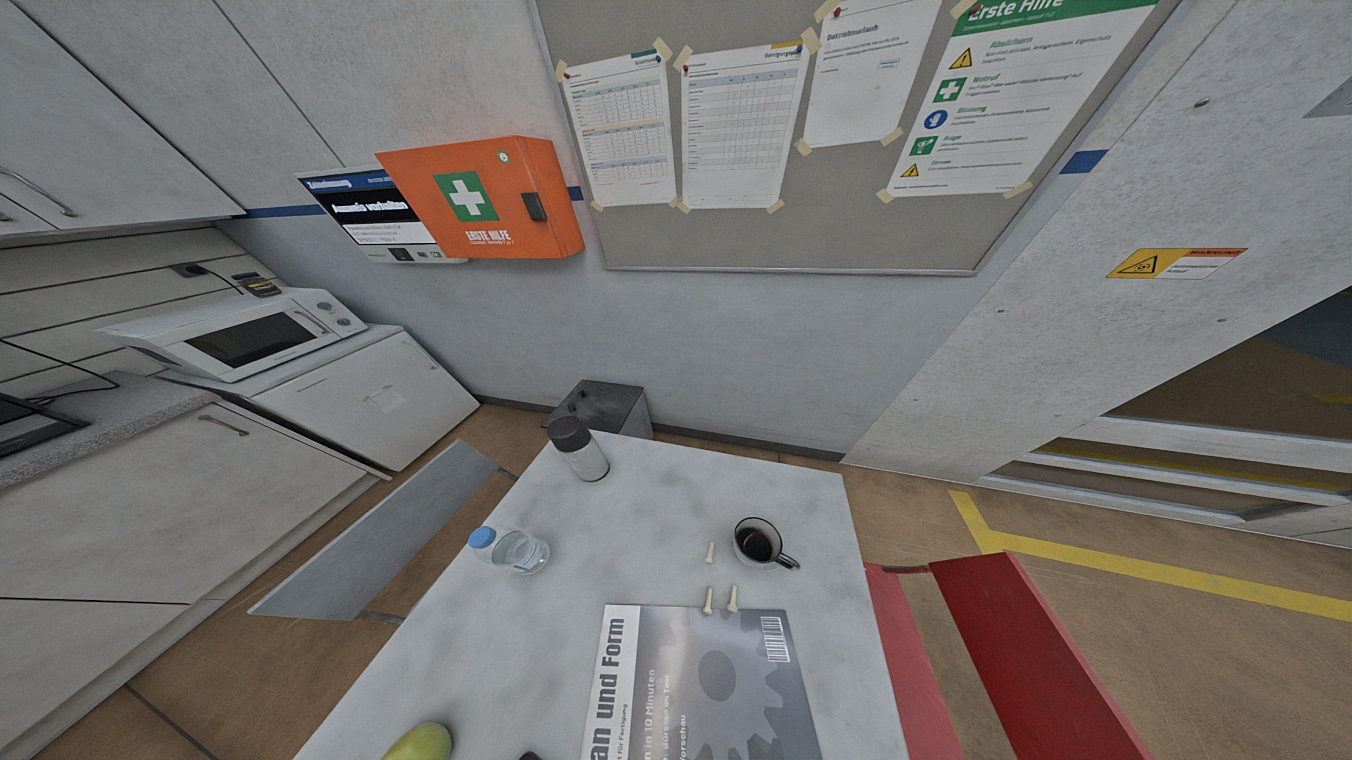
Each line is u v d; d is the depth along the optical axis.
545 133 0.640
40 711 0.736
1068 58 0.399
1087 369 0.735
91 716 0.819
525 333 1.218
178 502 0.882
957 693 0.758
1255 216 0.474
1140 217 0.508
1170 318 0.609
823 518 0.584
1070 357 0.723
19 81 0.724
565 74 0.538
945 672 0.790
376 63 0.620
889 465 1.282
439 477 0.721
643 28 0.477
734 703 0.386
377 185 0.783
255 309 1.015
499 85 0.595
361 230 0.926
